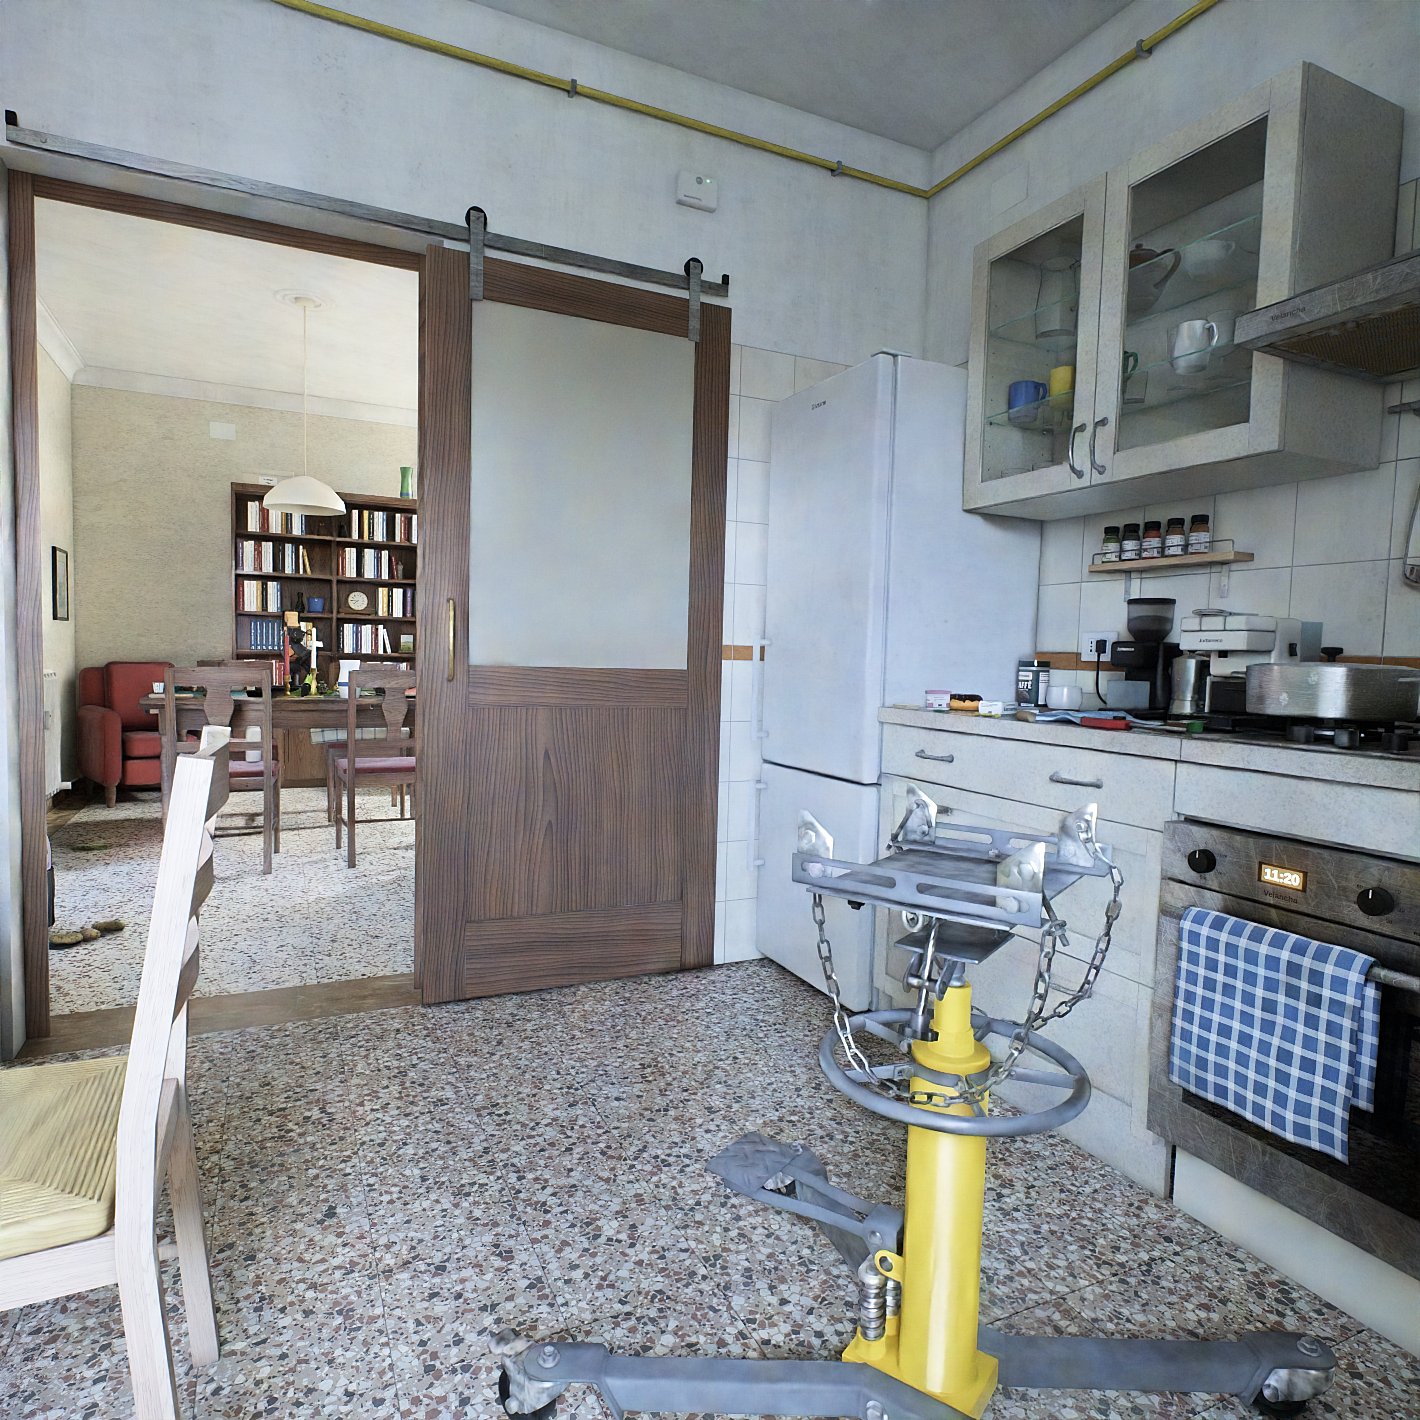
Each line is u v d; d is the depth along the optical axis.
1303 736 1.512
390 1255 1.545
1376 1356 1.377
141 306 4.874
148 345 5.517
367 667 5.772
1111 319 2.099
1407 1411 1.276
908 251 3.183
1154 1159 1.785
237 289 4.603
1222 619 1.854
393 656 6.706
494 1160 1.841
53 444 5.532
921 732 2.347
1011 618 2.696
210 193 2.294
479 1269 1.516
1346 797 1.416
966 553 2.607
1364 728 1.670
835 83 2.823
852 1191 1.767
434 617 2.537
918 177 3.180
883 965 2.497
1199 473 1.985
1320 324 1.559
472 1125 1.973
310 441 6.643
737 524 2.963
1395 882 1.331
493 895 2.670
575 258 2.649
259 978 2.803
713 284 2.840
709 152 2.840
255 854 4.440
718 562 2.902
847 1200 1.314
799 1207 1.293
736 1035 2.478
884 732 2.489
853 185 3.070
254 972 2.852
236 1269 1.500
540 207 2.628
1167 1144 1.735
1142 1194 1.783
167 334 5.309
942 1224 1.155
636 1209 1.691
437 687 2.554
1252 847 1.526
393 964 2.958
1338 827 1.427
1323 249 1.769
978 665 2.654
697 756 2.916
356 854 4.498
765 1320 1.418
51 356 5.458
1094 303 2.142
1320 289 1.535
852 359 3.115
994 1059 2.182
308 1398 1.248
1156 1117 1.693
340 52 2.380
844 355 3.100
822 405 2.688
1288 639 1.867
